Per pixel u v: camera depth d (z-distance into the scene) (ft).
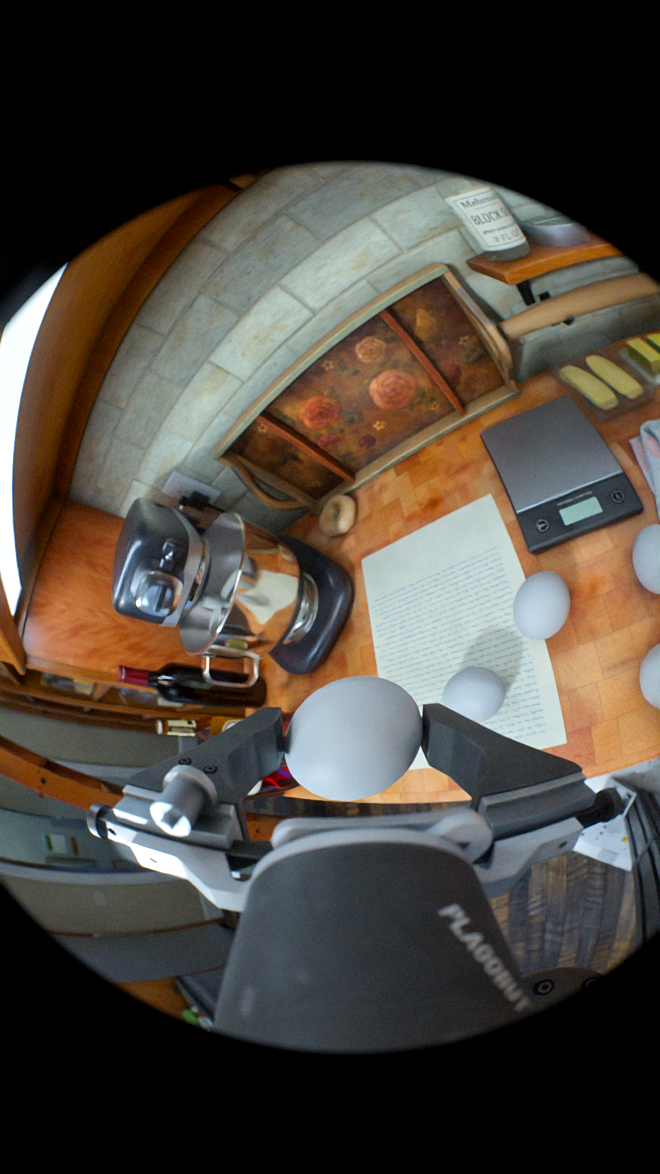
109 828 0.214
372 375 1.301
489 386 1.351
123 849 10.038
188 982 2.723
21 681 2.091
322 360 1.197
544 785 0.260
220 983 3.028
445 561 1.423
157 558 1.044
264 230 0.556
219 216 0.432
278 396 1.353
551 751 0.931
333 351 1.157
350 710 0.444
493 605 1.227
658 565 0.659
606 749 0.794
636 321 0.711
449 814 0.198
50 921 2.259
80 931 2.806
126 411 1.218
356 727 0.428
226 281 0.753
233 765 0.360
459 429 1.523
